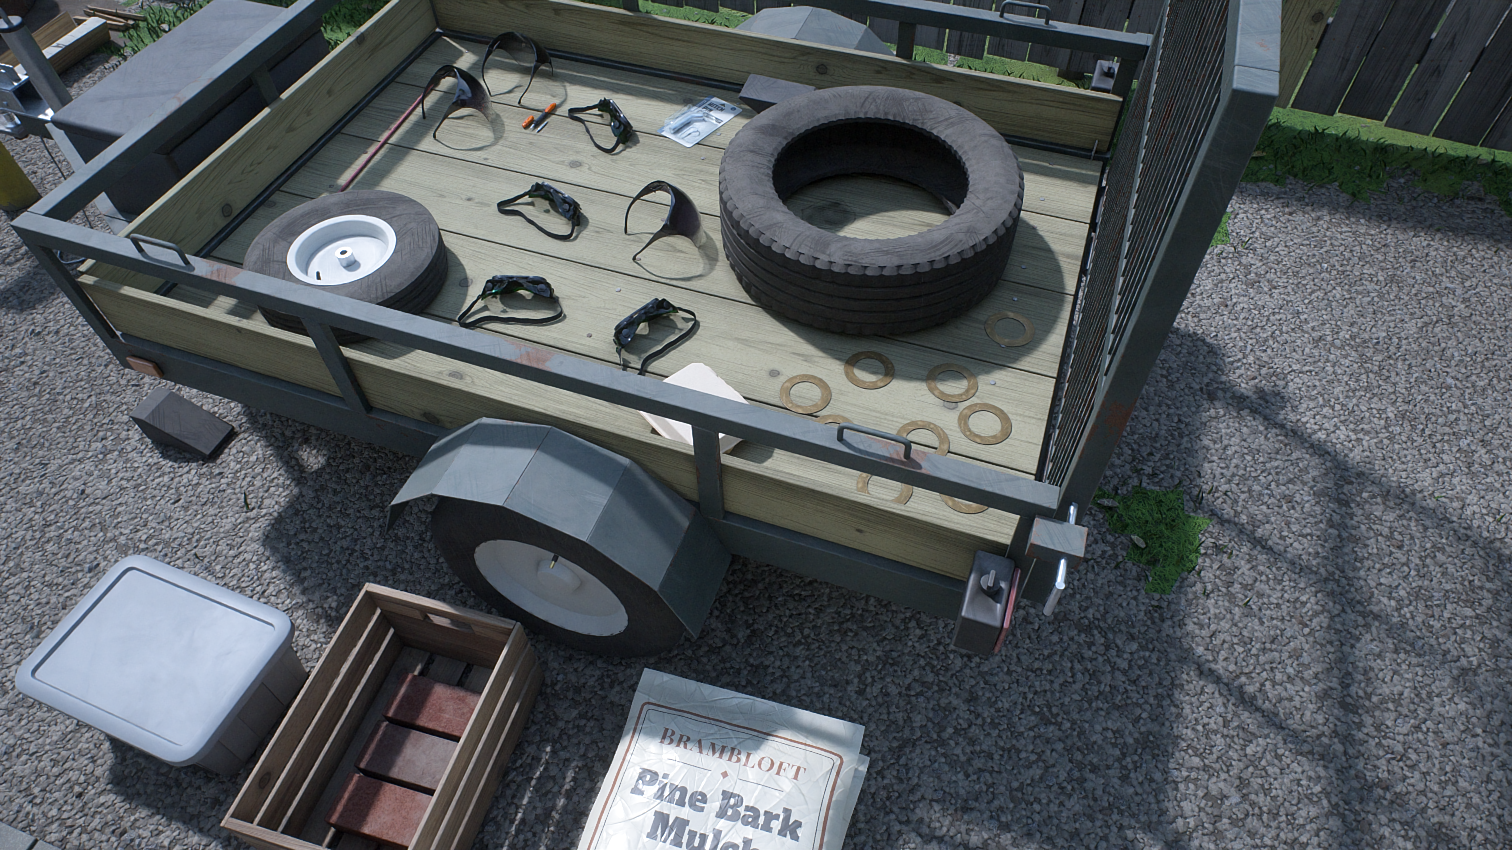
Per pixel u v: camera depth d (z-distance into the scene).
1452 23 2.734
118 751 1.871
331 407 1.833
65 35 3.533
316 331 1.636
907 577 1.575
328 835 1.754
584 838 1.603
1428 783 1.793
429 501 2.229
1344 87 2.960
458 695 1.859
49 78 2.291
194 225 2.068
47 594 2.093
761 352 1.907
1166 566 2.095
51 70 2.291
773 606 2.044
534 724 1.892
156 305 1.800
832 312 1.867
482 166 2.304
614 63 2.561
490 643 1.836
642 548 1.553
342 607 2.061
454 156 2.331
